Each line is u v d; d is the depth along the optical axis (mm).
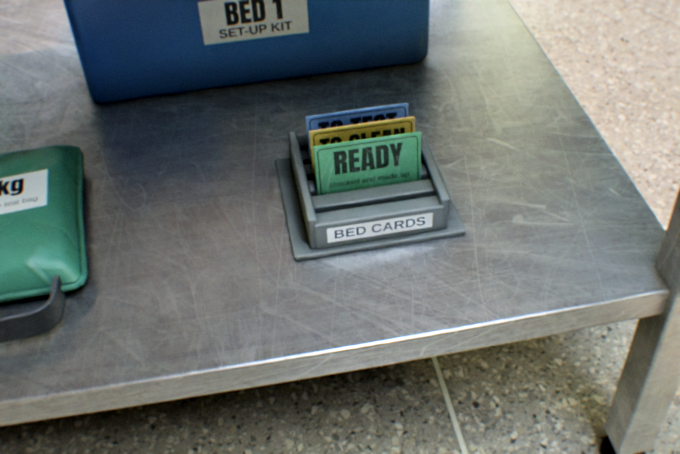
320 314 662
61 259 670
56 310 647
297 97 885
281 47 880
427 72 911
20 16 1052
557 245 708
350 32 881
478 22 989
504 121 841
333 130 713
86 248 727
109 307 675
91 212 762
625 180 767
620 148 1234
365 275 691
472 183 772
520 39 957
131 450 884
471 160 797
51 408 621
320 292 679
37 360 636
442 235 716
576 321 667
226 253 716
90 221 753
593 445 867
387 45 899
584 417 893
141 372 625
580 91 1347
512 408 906
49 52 979
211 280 694
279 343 642
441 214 706
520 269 689
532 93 876
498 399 916
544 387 925
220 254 716
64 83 927
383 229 704
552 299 664
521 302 663
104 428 906
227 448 883
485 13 1004
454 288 677
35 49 987
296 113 864
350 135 719
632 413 770
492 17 997
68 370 629
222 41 862
